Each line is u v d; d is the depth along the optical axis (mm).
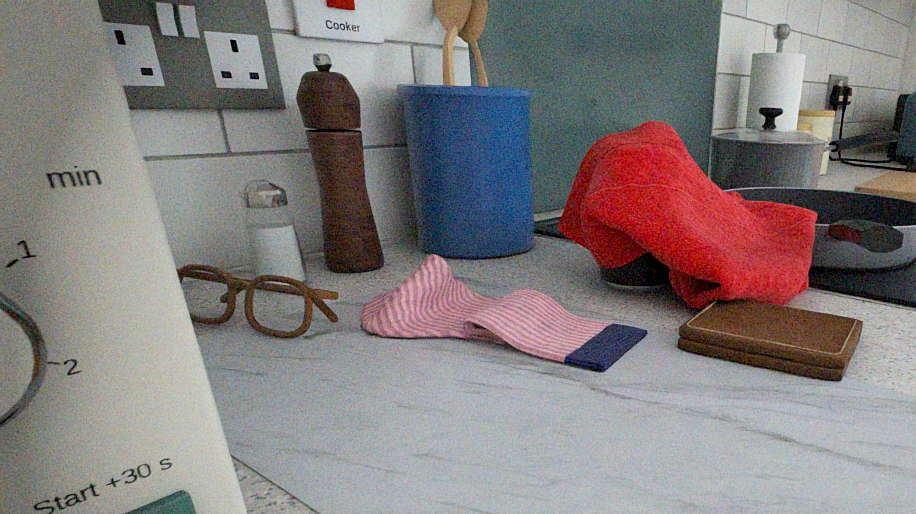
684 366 397
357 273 567
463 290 486
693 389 366
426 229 625
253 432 305
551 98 830
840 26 1603
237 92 518
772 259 504
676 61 1046
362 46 601
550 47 805
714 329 410
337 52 583
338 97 510
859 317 501
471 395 349
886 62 2011
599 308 499
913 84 2190
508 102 585
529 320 425
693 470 287
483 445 301
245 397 338
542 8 777
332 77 508
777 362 390
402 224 689
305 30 549
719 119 1212
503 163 601
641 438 312
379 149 644
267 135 552
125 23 449
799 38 1417
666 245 463
